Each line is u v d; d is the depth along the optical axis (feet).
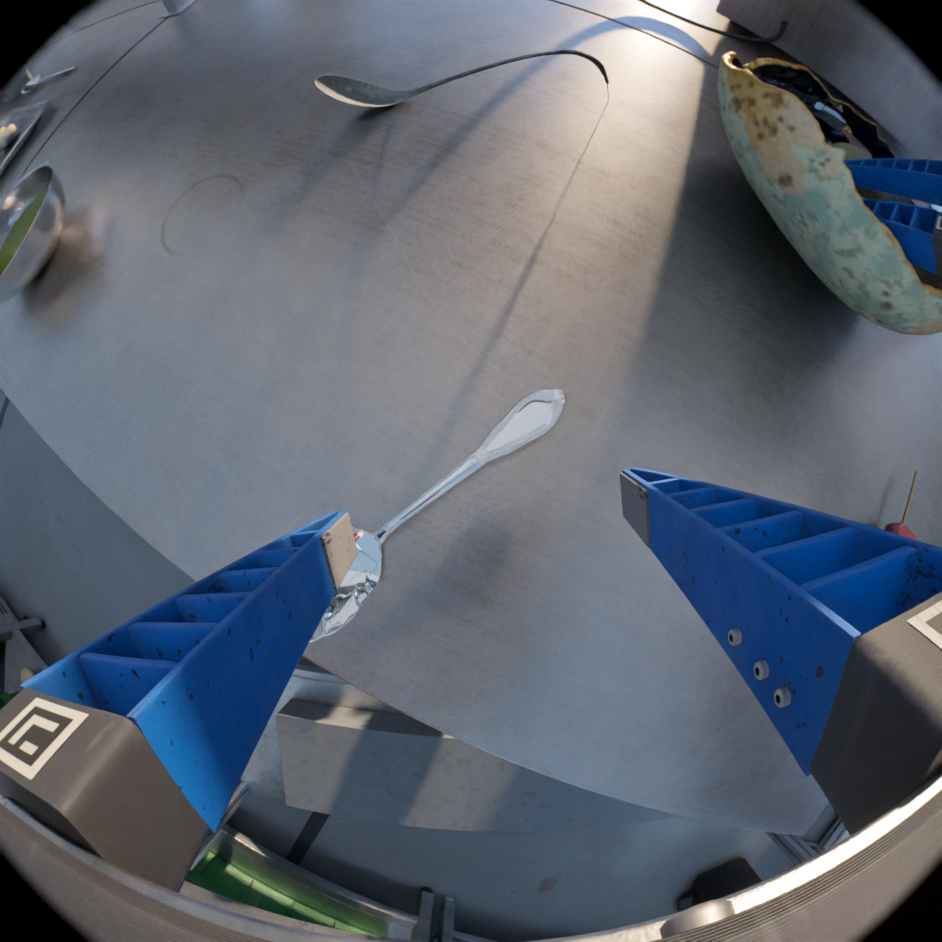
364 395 0.938
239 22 1.058
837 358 0.945
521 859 3.605
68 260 0.978
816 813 0.853
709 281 0.957
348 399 0.938
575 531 0.919
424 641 0.904
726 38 1.044
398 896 3.559
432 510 0.922
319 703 3.253
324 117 0.996
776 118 0.572
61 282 0.972
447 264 0.958
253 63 1.027
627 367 0.941
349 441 0.932
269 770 3.211
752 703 0.888
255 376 0.943
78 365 0.950
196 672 0.219
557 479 0.926
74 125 1.040
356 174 0.978
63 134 1.038
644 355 0.943
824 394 0.938
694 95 1.007
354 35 1.029
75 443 0.935
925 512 0.915
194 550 0.917
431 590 0.911
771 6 0.777
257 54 1.031
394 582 0.913
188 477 0.928
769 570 0.221
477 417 0.935
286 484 0.926
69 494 3.872
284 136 0.993
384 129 0.989
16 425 3.935
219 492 0.926
